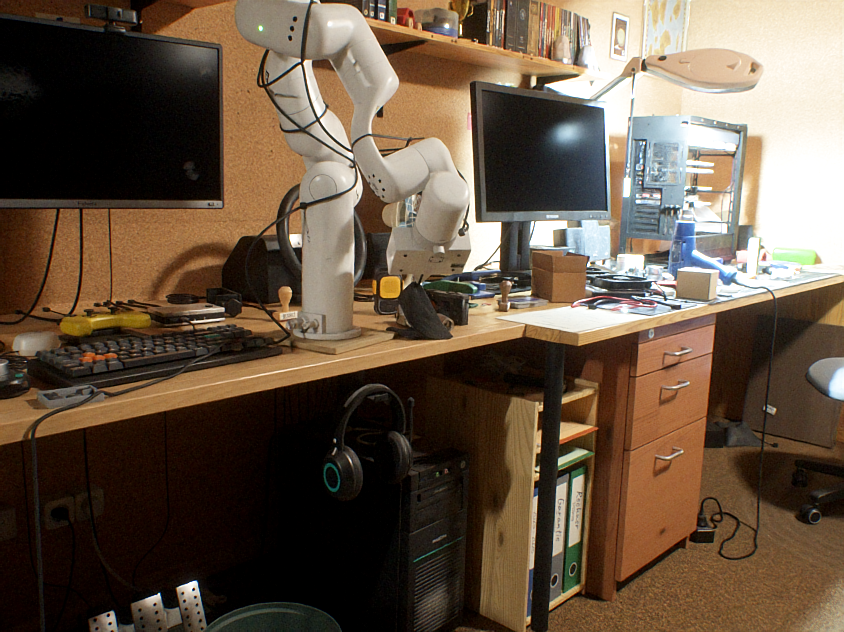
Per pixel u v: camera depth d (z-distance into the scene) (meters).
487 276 2.397
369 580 1.781
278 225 1.779
